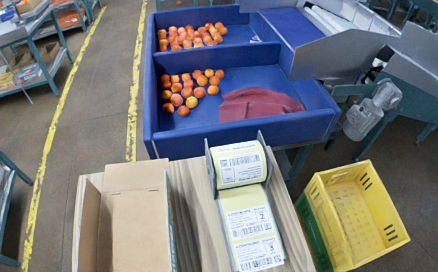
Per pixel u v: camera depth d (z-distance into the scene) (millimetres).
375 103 978
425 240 1253
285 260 511
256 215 543
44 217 1385
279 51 1299
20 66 2095
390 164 1665
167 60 1203
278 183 639
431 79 1022
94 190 566
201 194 620
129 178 642
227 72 1303
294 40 1138
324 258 887
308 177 1611
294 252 522
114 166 664
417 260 1176
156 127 982
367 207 951
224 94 1185
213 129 825
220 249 532
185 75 1220
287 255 519
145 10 3494
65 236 1318
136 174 650
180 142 838
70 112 2018
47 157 1699
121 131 1865
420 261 1168
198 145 873
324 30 1187
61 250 1257
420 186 1525
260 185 593
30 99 2051
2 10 2681
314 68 929
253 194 578
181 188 630
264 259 479
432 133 1884
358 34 810
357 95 2179
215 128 826
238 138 888
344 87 947
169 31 1575
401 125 1938
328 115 886
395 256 1217
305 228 1045
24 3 1566
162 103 1149
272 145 974
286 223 569
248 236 512
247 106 1116
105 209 582
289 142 983
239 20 1669
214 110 1117
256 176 550
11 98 2211
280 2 1396
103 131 1867
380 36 827
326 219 854
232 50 1234
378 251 822
